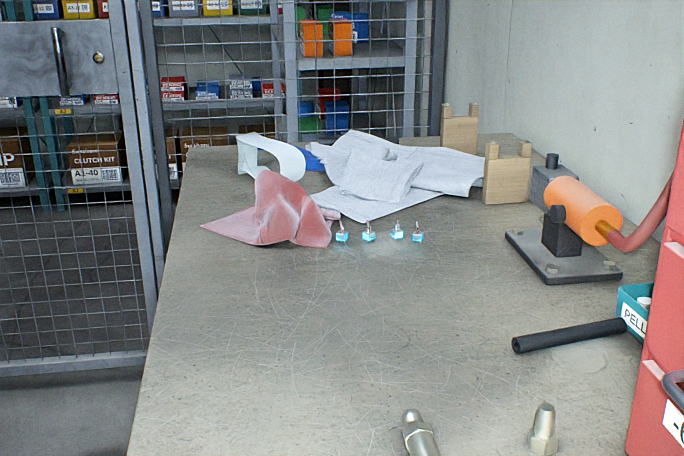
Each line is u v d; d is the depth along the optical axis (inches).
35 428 80.57
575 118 49.86
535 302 33.30
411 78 91.90
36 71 73.15
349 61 90.08
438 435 24.67
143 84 75.00
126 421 81.59
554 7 52.11
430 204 45.11
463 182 45.70
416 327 31.31
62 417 82.34
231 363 28.84
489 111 67.25
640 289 31.61
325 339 30.46
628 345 29.84
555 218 34.29
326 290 34.56
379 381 27.62
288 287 34.88
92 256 122.69
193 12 134.66
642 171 41.80
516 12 59.28
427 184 46.57
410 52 90.61
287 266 37.04
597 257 36.64
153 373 28.24
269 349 29.78
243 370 28.38
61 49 70.59
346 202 45.05
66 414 82.85
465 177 46.10
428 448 22.59
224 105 138.83
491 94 66.43
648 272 36.07
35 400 85.35
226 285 35.13
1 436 79.35
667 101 38.92
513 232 39.41
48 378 89.51
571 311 32.50
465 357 29.11
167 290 34.69
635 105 42.12
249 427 25.15
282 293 34.32
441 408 26.05
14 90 73.56
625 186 43.78
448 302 33.37
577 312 32.41
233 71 153.57
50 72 73.37
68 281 114.07
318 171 51.36
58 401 85.14
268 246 39.38
